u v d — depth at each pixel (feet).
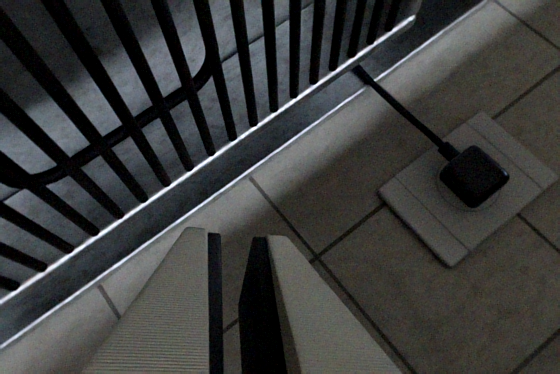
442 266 1.231
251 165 1.320
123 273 1.257
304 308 0.173
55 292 1.206
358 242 1.264
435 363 1.144
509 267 1.225
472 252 1.242
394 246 1.256
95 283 1.221
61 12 0.489
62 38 0.730
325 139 1.386
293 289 0.183
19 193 0.917
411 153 1.358
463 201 1.245
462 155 1.232
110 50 0.806
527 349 1.150
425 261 1.238
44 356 1.187
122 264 1.238
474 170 1.212
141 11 0.786
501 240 1.252
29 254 0.869
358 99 1.434
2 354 1.193
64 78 0.789
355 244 1.262
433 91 1.433
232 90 0.988
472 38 1.500
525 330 1.166
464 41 1.497
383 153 1.361
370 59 1.439
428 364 1.144
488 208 1.256
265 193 1.328
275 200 1.319
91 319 1.215
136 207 0.897
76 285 1.210
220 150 0.938
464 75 1.450
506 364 1.139
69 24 0.505
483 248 1.245
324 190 1.325
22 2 0.652
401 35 1.468
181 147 0.830
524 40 1.488
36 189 0.671
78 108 0.609
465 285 1.211
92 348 1.188
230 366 1.159
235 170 1.316
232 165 1.322
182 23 0.865
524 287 1.204
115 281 1.250
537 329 1.166
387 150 1.365
